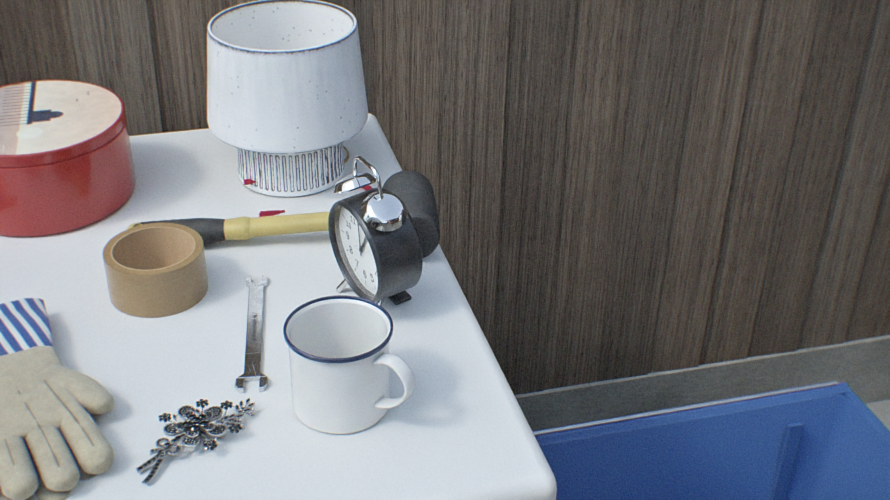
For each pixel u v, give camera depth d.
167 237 1.085
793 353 1.972
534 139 1.616
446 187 1.622
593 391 1.897
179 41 1.410
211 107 1.192
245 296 1.065
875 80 1.714
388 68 1.501
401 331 1.020
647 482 1.624
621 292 1.809
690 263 1.812
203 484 0.850
